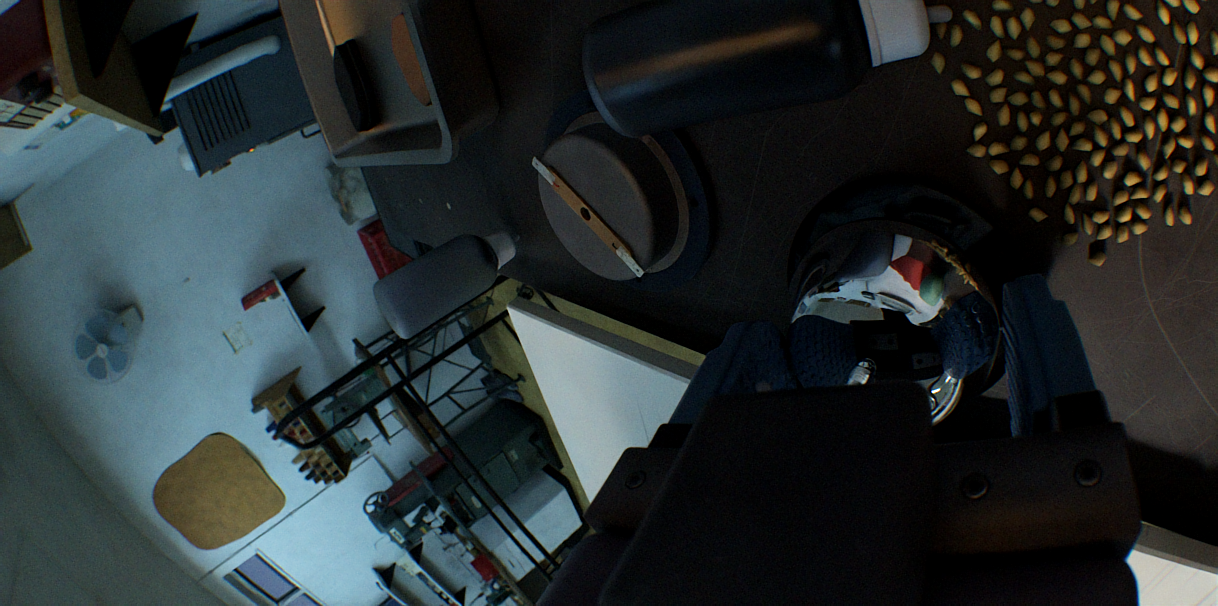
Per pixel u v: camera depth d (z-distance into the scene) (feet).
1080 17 0.186
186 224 6.169
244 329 7.331
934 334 0.319
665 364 0.719
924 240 0.342
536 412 10.725
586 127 0.609
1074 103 0.224
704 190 0.558
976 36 0.269
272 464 8.142
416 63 0.798
